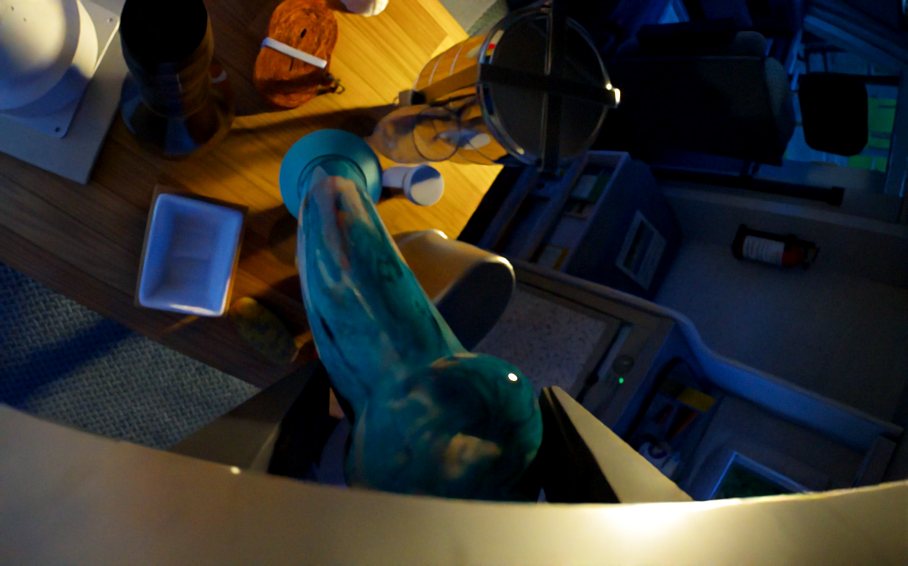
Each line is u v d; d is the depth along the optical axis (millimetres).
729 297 1387
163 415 684
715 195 1313
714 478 1120
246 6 369
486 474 67
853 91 705
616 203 1309
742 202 1229
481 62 290
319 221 120
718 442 1153
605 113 345
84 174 321
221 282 398
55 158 301
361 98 470
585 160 1500
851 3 1187
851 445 870
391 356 81
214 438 56
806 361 1103
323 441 1541
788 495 3944
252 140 417
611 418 900
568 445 74
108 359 607
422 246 421
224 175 411
